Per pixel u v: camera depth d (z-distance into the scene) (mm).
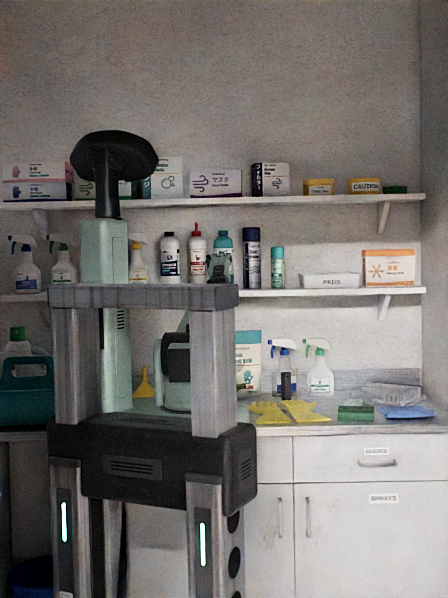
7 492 2954
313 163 2927
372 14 2895
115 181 1938
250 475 1718
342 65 2906
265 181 2781
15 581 2763
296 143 2923
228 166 2930
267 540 2464
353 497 2454
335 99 2913
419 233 2938
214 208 2939
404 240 2940
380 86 2909
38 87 2918
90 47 2909
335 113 2916
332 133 2920
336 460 2448
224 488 1638
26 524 2999
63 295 1784
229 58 2907
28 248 2839
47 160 2933
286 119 2918
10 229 2949
